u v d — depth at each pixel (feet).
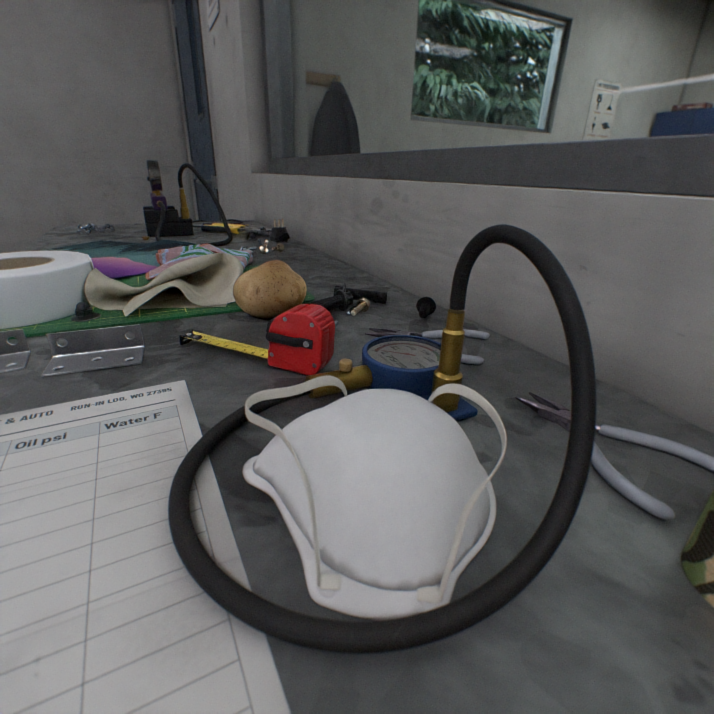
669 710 0.433
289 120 4.257
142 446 0.824
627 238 1.039
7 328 1.377
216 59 5.090
